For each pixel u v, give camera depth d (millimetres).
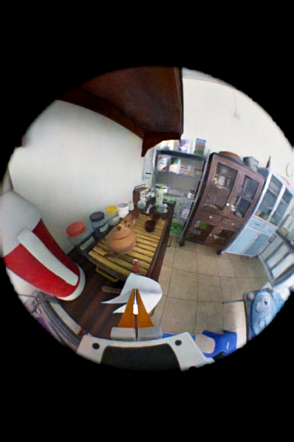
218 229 1028
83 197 307
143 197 761
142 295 130
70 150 165
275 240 695
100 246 286
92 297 156
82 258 257
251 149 543
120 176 517
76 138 158
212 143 797
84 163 249
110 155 365
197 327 378
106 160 356
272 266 574
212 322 384
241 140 555
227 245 1169
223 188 759
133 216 416
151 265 250
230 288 698
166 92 102
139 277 211
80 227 244
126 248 242
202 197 897
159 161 949
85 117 126
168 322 467
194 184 1231
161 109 221
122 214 529
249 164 540
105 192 436
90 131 189
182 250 1326
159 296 162
